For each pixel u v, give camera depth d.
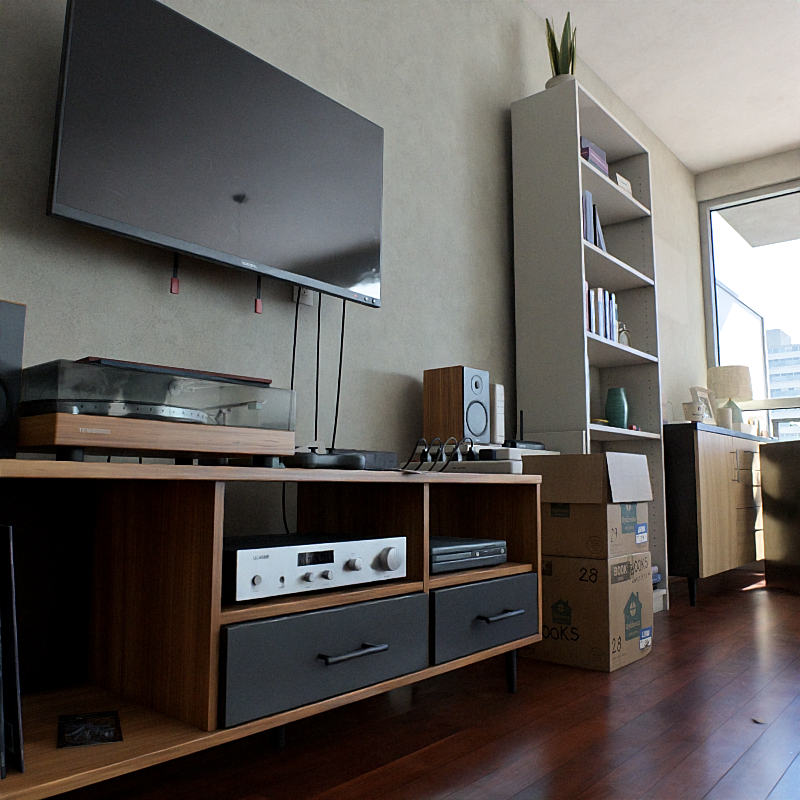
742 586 3.575
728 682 1.823
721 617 2.735
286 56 1.927
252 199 1.609
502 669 1.971
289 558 1.214
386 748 1.370
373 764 1.289
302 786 1.190
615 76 3.602
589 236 2.671
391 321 2.182
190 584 1.110
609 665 1.935
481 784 1.203
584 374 2.478
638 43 3.322
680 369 4.196
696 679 1.856
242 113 1.602
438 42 2.503
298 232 1.711
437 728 1.486
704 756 1.319
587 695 1.722
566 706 1.636
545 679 1.868
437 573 1.597
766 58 3.411
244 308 1.753
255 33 1.847
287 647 1.158
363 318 2.086
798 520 3.311
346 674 1.254
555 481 2.084
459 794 1.163
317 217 1.763
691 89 3.706
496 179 2.732
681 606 2.993
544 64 3.137
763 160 4.461
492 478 1.652
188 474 1.036
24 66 1.376
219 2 1.763
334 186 1.818
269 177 1.652
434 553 1.549
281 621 1.153
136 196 1.385
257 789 1.175
